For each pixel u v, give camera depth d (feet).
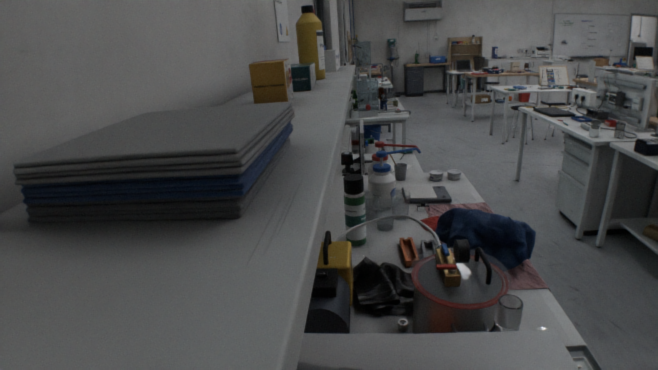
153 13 1.495
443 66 33.514
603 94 9.712
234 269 0.516
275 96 1.867
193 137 0.709
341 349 1.378
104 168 0.646
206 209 0.678
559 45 31.862
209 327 0.408
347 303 2.512
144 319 0.426
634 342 5.675
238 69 2.580
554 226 9.661
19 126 0.858
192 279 0.500
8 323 0.423
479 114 23.952
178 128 0.814
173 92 1.670
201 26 1.977
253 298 0.452
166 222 0.681
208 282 0.491
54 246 0.618
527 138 17.870
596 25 30.777
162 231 0.646
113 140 0.757
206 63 2.041
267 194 0.774
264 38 3.303
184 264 0.538
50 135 0.963
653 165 6.344
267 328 0.401
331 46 11.238
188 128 0.803
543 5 30.784
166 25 1.605
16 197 0.847
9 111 0.826
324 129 1.328
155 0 1.508
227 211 0.678
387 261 3.544
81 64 1.083
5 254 0.600
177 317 0.427
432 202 4.677
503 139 17.117
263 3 3.291
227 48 2.372
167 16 1.612
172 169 0.633
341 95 2.165
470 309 2.125
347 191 3.614
